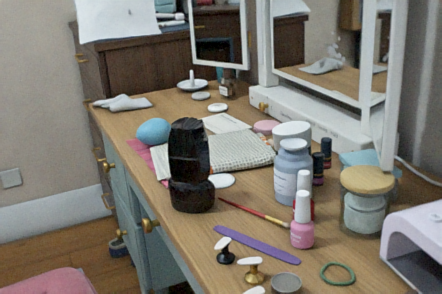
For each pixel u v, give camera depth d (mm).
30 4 1765
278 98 1091
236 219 718
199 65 1475
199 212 741
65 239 2045
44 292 1022
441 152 802
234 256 626
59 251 1964
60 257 1924
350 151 860
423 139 835
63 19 1833
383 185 611
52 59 1871
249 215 726
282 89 1154
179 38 1412
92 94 1659
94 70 1475
